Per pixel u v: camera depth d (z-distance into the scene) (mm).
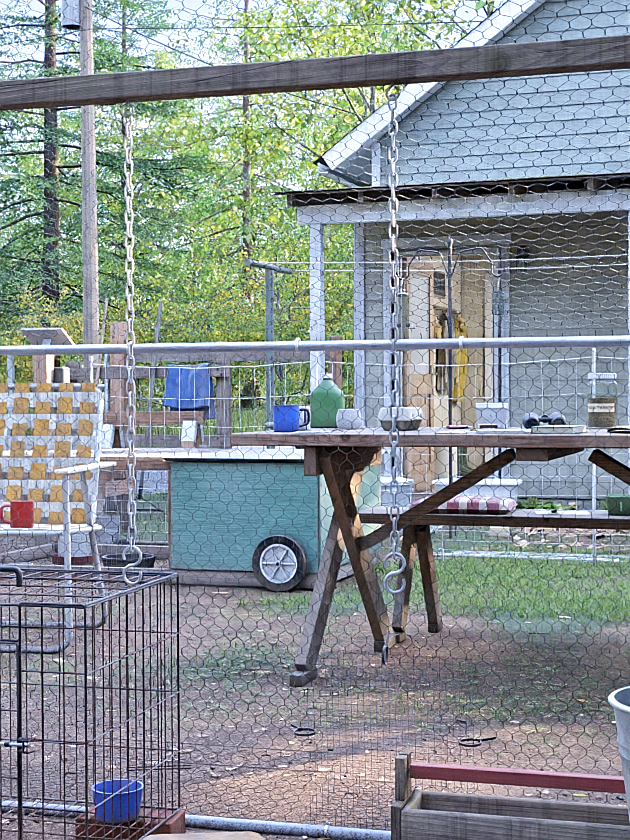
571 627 5258
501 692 4108
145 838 2311
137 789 2706
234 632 5191
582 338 2637
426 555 5013
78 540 7272
